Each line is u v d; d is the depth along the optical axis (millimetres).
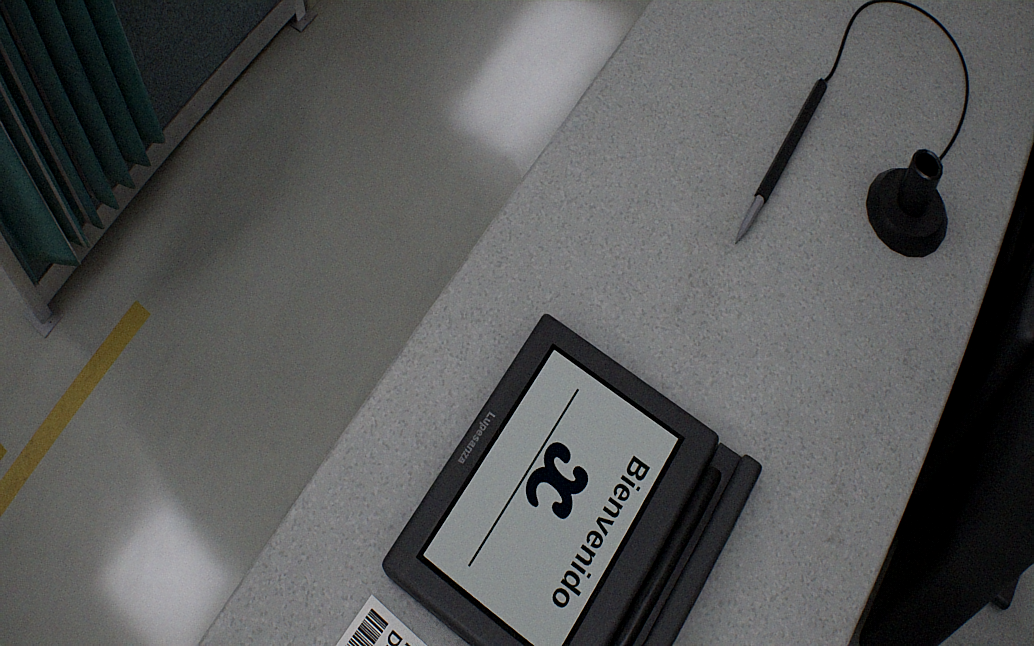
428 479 535
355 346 1811
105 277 1889
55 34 1383
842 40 674
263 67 2125
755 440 542
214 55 1980
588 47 2129
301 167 1997
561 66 2105
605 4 2188
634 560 497
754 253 597
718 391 556
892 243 593
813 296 582
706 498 510
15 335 1833
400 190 1965
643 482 514
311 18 2183
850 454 537
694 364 564
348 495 532
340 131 2036
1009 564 514
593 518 506
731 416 549
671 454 521
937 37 680
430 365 566
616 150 633
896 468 532
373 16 2184
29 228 1536
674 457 521
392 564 498
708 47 673
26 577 1610
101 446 1725
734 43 674
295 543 520
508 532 504
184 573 1619
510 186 1964
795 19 686
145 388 1778
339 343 1814
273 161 2006
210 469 1705
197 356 1806
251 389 1774
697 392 556
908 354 564
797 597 501
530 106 2056
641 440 525
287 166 1999
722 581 507
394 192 1963
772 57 669
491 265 595
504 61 2114
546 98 2065
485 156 1999
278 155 2012
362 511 528
